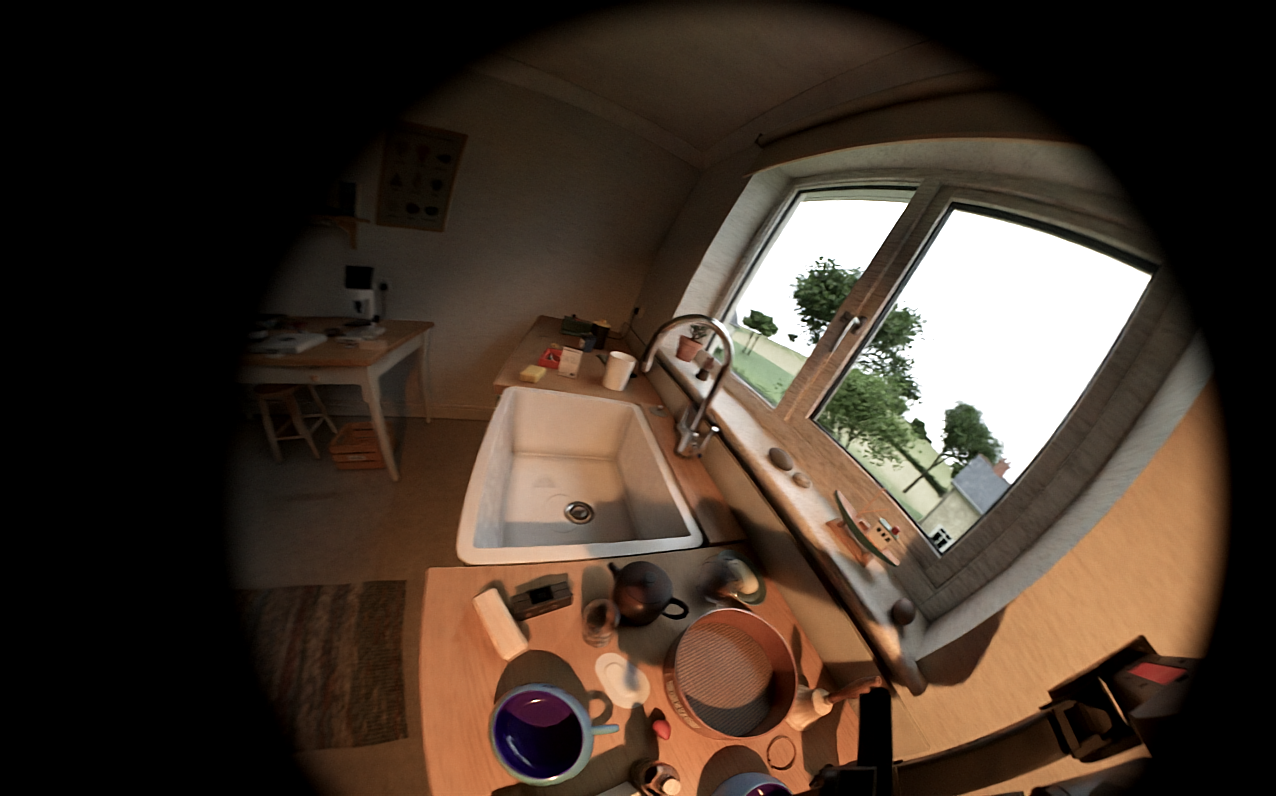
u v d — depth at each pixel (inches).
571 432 30.29
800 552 18.91
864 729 3.22
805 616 18.18
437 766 3.19
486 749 4.89
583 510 27.46
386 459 27.74
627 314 61.64
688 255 37.05
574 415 28.90
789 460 23.06
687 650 13.36
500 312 42.84
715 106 15.46
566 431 29.80
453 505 38.91
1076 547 5.70
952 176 8.62
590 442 32.84
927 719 10.50
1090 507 5.95
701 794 7.32
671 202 41.03
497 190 20.94
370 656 13.30
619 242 44.94
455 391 48.61
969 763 4.36
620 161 27.97
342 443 21.97
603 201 34.74
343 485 21.39
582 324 43.24
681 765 8.24
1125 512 3.58
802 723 11.67
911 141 6.51
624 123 20.19
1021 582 8.68
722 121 19.01
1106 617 3.73
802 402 28.32
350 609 14.15
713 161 31.29
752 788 6.77
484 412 58.02
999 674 7.84
